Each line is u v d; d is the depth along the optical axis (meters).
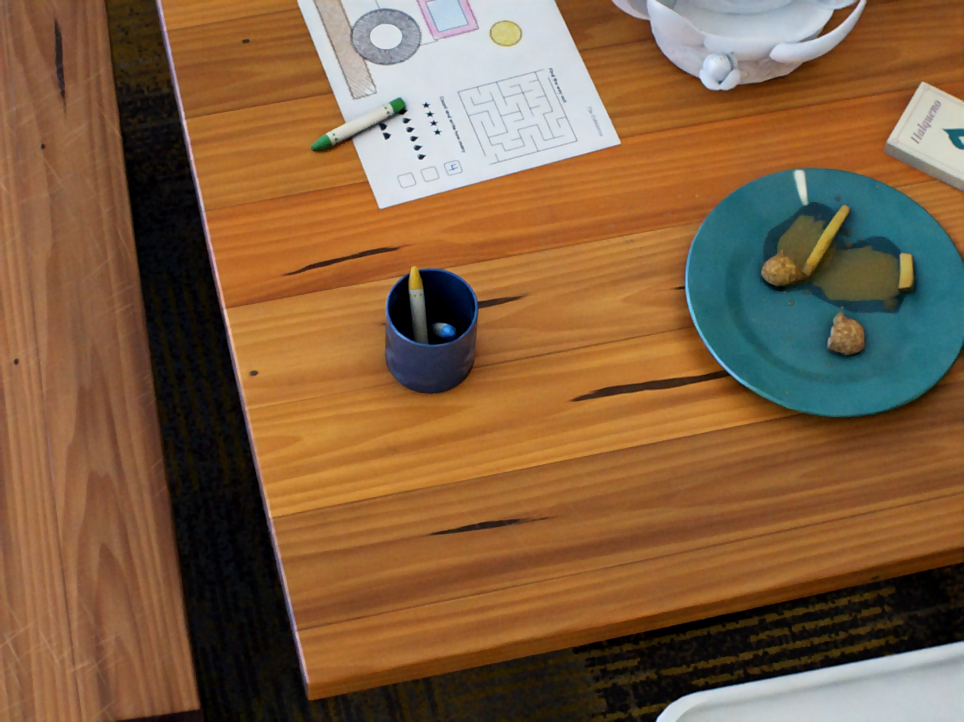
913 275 1.977
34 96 2.407
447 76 2.076
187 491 2.700
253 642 2.612
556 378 1.933
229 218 1.995
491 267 1.982
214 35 2.089
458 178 2.023
